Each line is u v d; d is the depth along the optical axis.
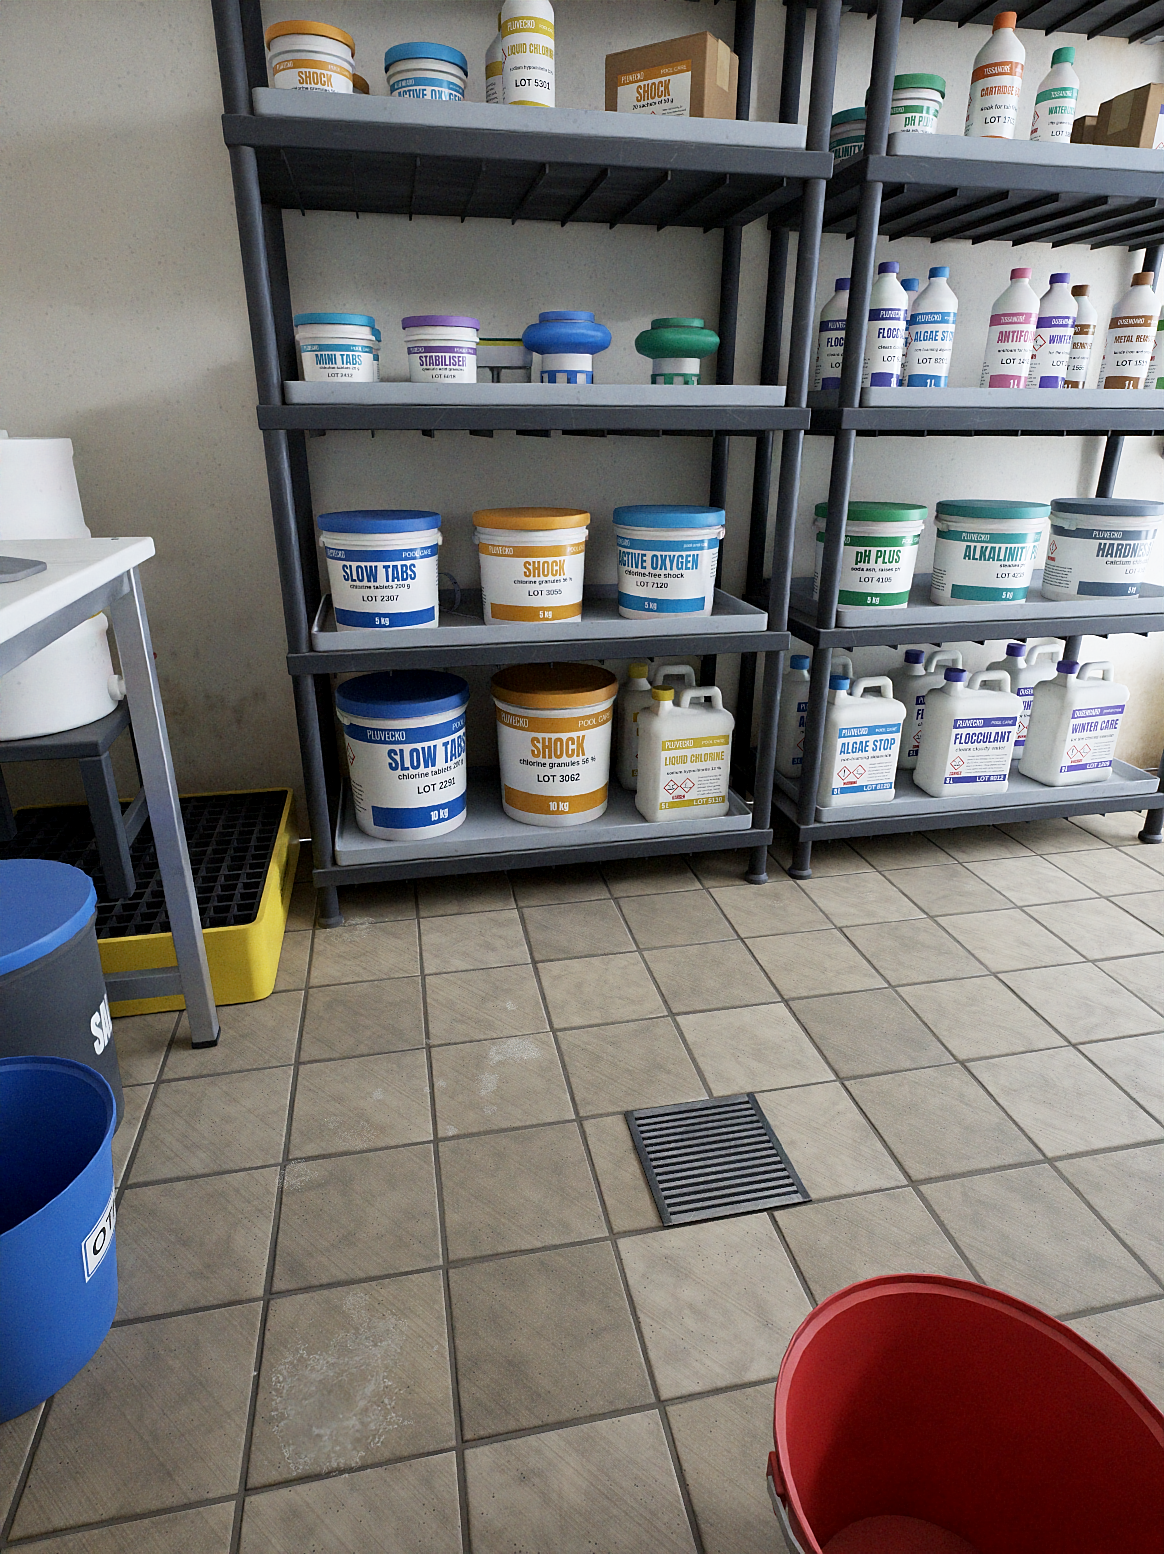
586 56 1.705
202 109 1.616
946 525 1.917
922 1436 0.794
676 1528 0.812
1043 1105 1.317
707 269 1.883
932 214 1.723
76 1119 1.027
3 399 1.713
